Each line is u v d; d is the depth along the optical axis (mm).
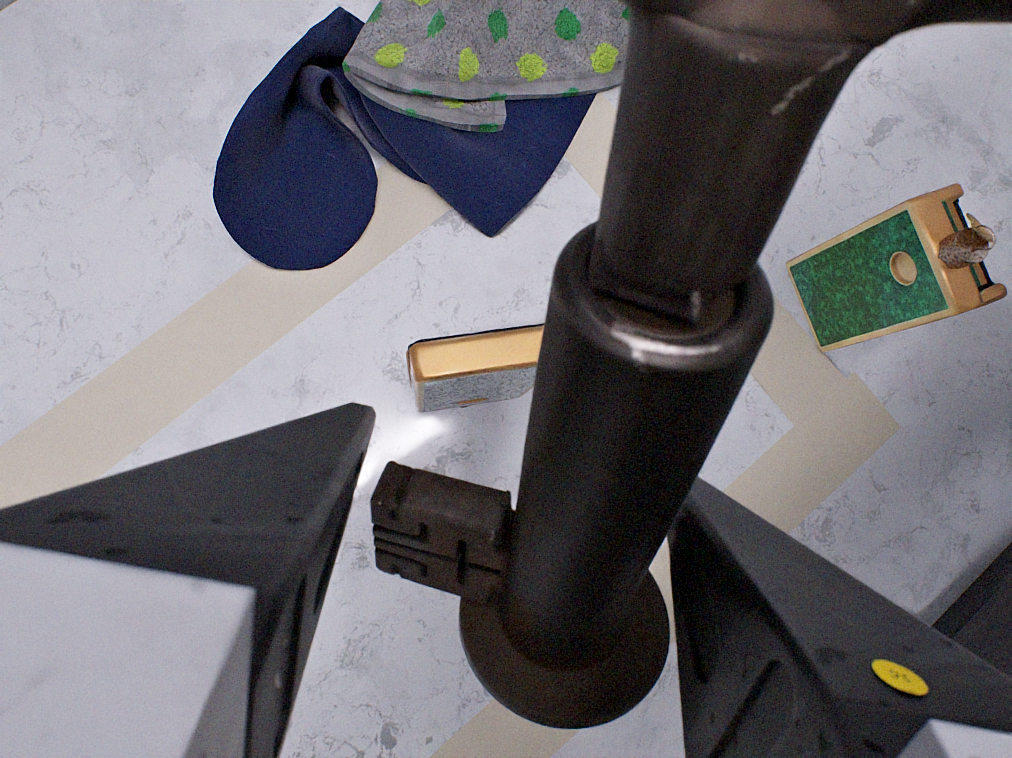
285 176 319
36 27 318
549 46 336
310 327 317
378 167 329
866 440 341
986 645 288
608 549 90
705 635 89
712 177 56
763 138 53
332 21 307
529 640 115
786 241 348
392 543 117
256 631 54
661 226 60
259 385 312
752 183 56
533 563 100
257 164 309
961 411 349
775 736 69
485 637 122
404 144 318
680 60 51
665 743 315
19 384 300
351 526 310
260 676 53
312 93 303
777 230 348
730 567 84
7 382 300
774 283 345
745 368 70
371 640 305
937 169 362
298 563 63
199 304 313
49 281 307
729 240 60
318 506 74
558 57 337
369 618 306
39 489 297
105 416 303
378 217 326
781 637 71
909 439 344
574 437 77
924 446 344
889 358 347
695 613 93
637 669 120
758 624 75
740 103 51
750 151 54
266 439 88
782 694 69
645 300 68
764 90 50
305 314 317
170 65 323
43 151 312
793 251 348
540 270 332
